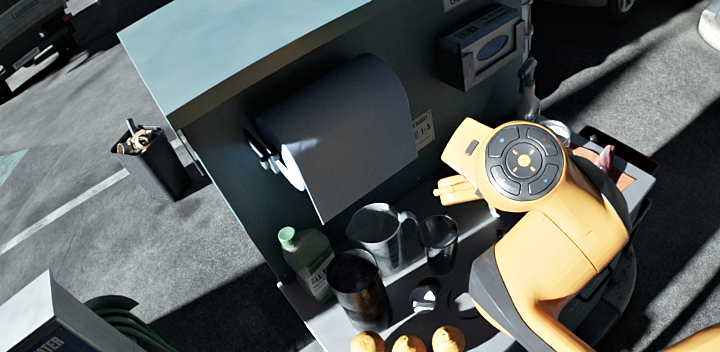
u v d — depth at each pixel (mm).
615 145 1408
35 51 5696
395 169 811
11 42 5347
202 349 2031
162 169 2691
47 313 653
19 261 2914
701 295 1534
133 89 4498
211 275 2356
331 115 682
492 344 831
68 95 5133
